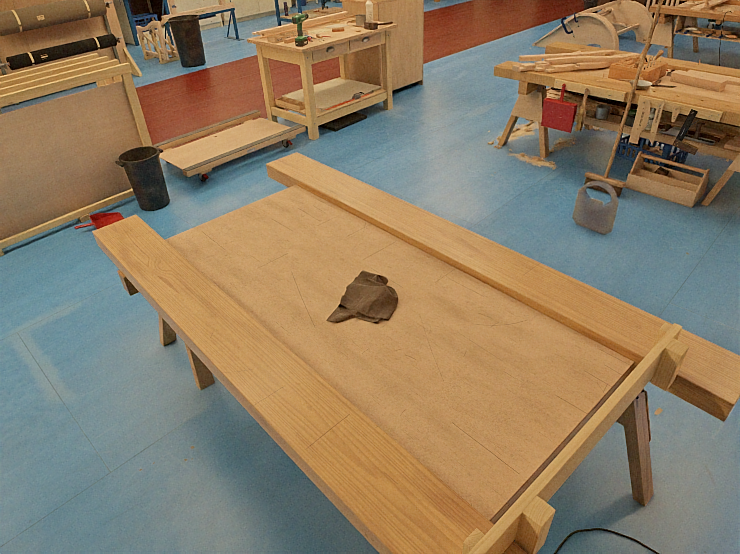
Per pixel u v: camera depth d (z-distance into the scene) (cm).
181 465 200.8
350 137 466.4
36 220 350.6
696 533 168.5
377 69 529.9
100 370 244.8
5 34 560.0
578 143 432.5
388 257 198.2
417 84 587.2
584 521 174.7
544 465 126.5
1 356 255.7
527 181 380.4
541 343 156.9
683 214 333.0
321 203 235.7
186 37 683.7
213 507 185.9
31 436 214.7
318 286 185.6
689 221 325.8
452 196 367.0
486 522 110.0
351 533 176.0
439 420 136.0
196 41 693.3
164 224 355.7
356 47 459.1
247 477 195.4
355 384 147.6
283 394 142.0
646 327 155.8
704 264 288.5
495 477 121.8
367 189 238.1
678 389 141.8
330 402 138.9
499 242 316.7
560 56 390.5
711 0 588.9
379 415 138.3
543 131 404.5
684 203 341.5
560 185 373.0
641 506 177.6
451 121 486.8
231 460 201.7
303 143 460.6
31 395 233.6
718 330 245.5
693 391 138.4
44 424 219.7
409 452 128.6
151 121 533.1
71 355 254.1
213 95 594.5
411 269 191.1
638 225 324.8
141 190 361.1
